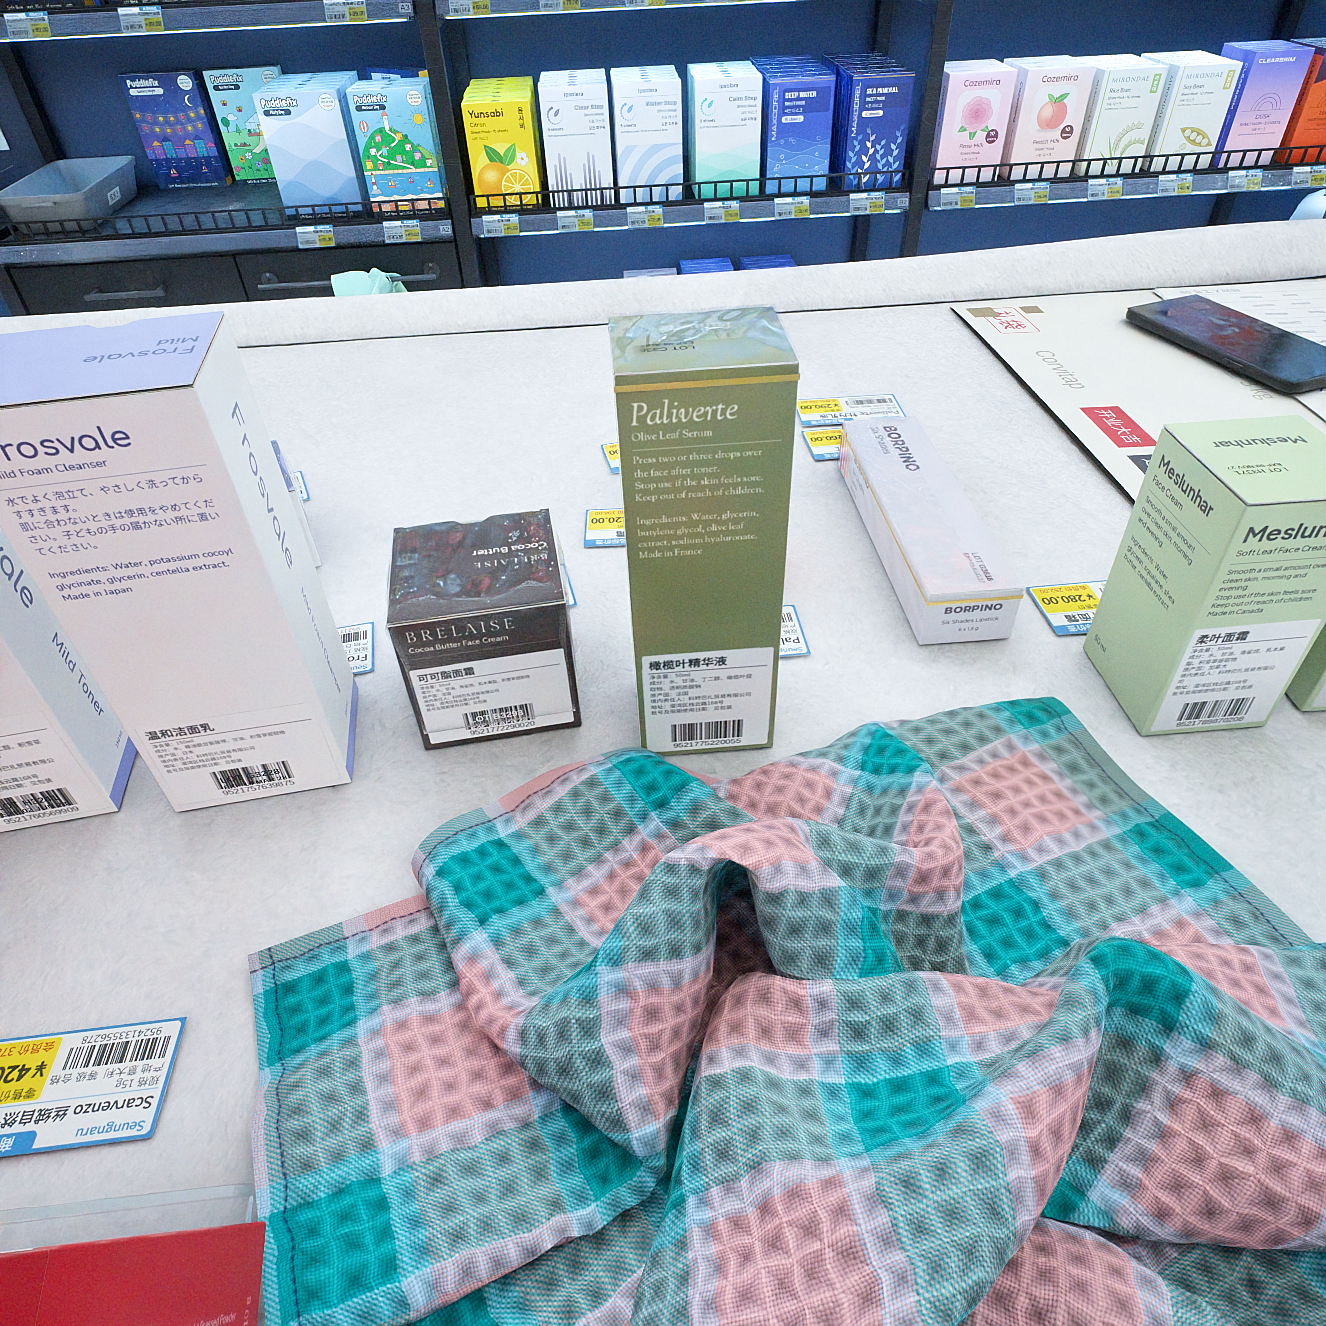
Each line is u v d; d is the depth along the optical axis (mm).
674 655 342
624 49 1919
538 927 310
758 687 356
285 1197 243
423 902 327
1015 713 369
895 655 423
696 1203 225
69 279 1765
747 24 1907
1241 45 1748
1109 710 391
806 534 501
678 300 741
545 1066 253
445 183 1780
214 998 305
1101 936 267
